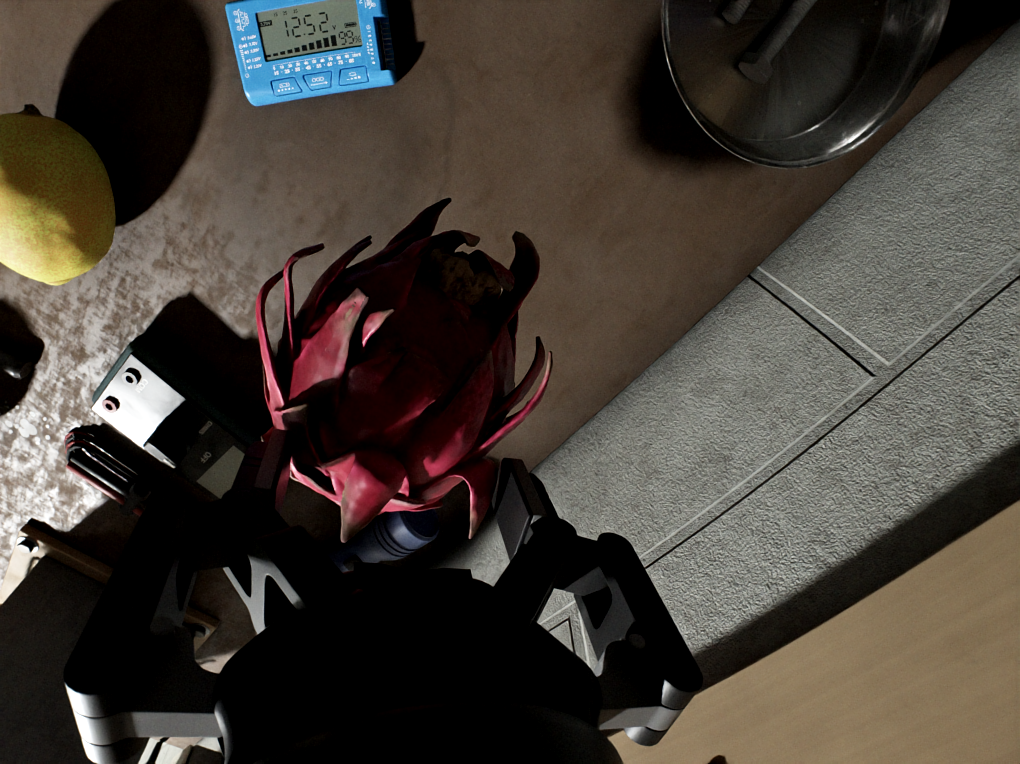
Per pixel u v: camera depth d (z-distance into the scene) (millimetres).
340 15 230
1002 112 222
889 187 260
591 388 364
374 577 121
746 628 195
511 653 101
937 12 208
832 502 196
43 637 392
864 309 234
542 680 105
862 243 257
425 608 116
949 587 130
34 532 429
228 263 308
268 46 236
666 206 298
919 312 207
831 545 186
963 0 235
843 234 272
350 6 228
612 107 268
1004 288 180
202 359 343
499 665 101
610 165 285
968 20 240
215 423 334
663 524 267
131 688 81
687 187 292
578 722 75
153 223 292
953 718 113
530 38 249
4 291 310
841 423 213
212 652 546
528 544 147
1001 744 103
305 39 235
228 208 290
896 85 230
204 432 338
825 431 218
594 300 329
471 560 400
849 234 268
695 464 273
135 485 381
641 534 276
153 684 86
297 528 121
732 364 293
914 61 221
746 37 238
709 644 204
